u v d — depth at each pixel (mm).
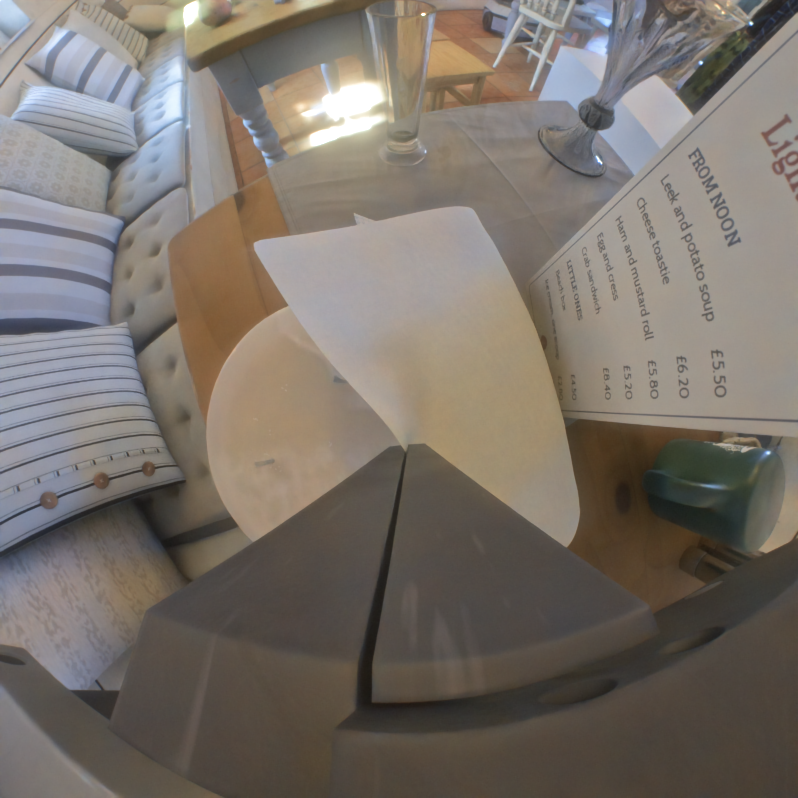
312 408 126
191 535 490
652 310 77
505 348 129
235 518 123
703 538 172
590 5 901
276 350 127
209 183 691
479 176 201
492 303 136
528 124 204
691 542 177
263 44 296
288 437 126
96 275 404
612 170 199
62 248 310
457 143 203
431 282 129
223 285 202
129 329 458
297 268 95
